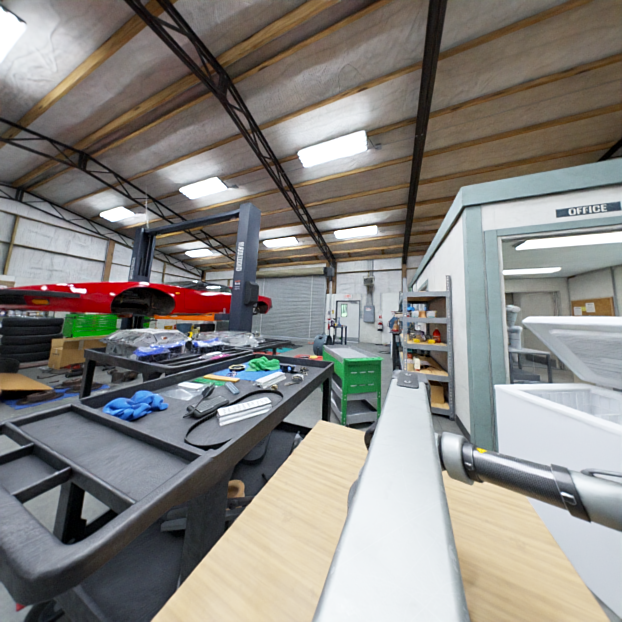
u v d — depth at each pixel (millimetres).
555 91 2473
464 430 1489
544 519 777
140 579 560
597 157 3185
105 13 1989
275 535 343
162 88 2761
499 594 276
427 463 76
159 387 858
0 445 1274
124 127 3384
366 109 2833
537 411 819
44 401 1869
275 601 264
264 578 287
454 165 3519
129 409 605
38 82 2618
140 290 2756
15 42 2192
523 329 4554
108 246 6560
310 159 3470
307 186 4274
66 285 1964
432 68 2077
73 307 2018
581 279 3434
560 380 2957
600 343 830
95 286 2136
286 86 2659
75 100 2876
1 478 363
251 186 4409
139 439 481
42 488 337
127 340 1385
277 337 7659
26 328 3275
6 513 281
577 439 699
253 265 3305
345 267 7336
